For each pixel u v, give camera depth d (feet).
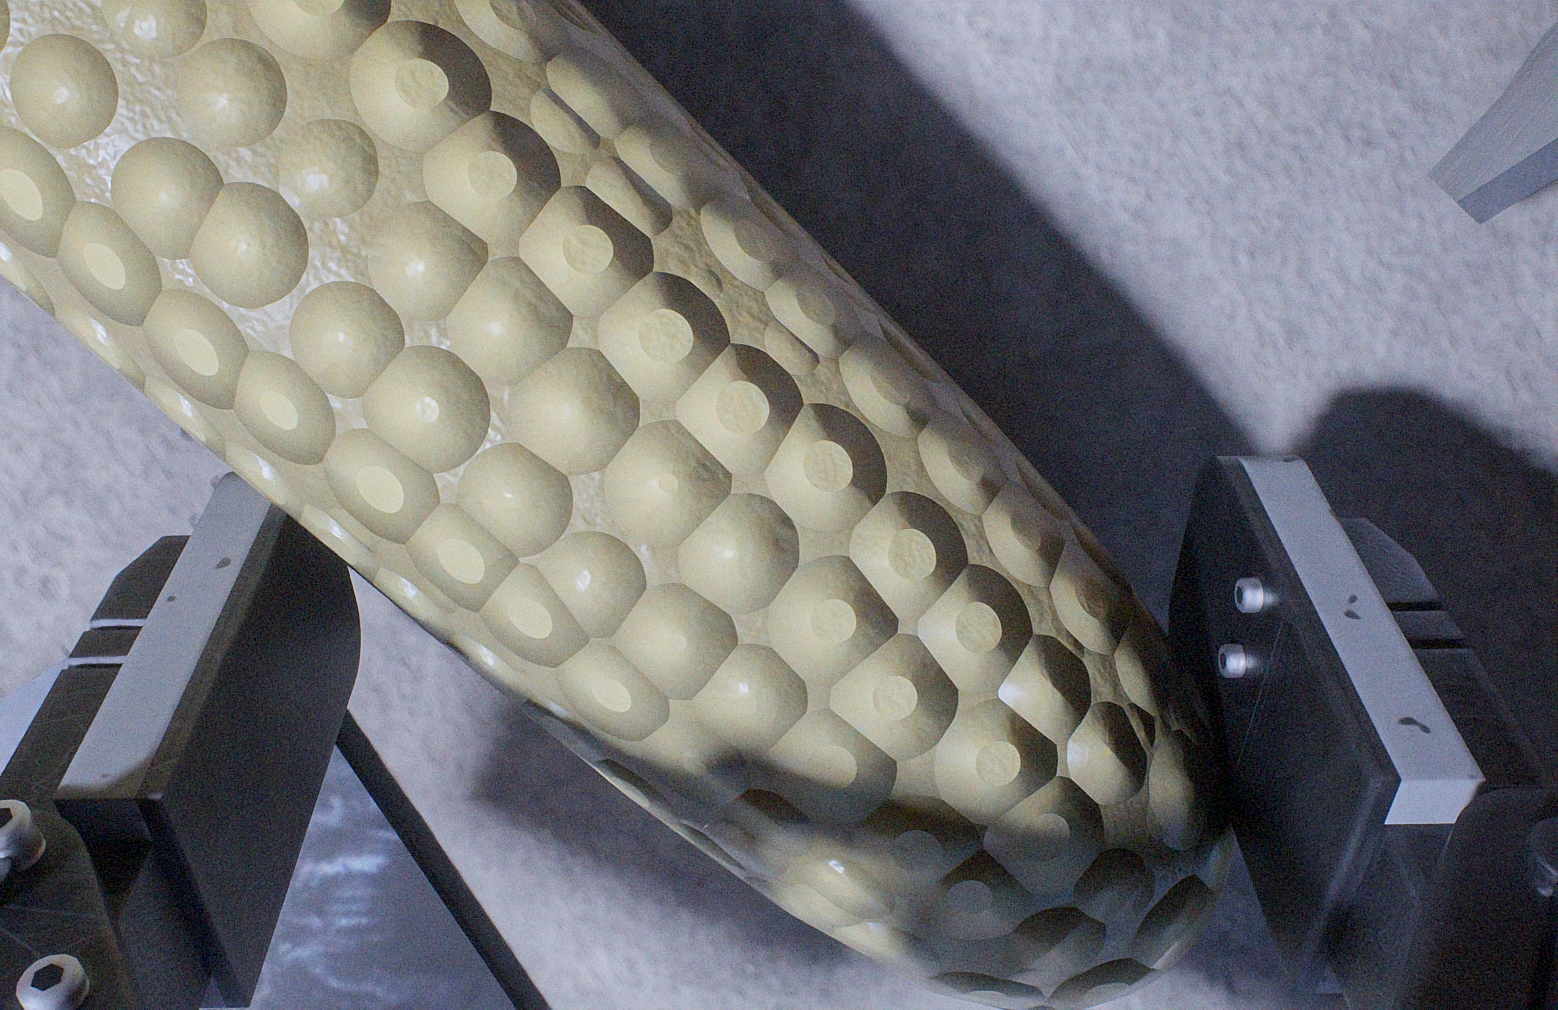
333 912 0.434
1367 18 0.447
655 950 0.449
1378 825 0.275
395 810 0.442
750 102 0.437
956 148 0.441
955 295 0.444
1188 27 0.443
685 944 0.450
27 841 0.249
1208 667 0.366
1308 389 0.452
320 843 0.432
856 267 0.441
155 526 0.433
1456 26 0.448
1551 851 0.242
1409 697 0.285
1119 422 0.449
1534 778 0.284
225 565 0.326
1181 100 0.444
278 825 0.333
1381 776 0.268
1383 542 0.347
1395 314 0.452
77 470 0.431
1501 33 0.449
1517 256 0.453
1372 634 0.300
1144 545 0.451
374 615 0.438
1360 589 0.312
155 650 0.302
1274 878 0.321
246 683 0.313
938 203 0.442
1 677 0.433
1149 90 0.444
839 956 0.453
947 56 0.440
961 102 0.441
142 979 0.271
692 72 0.435
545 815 0.445
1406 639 0.318
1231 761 0.349
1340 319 0.451
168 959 0.282
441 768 0.442
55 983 0.225
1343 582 0.314
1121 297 0.447
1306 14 0.445
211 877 0.292
